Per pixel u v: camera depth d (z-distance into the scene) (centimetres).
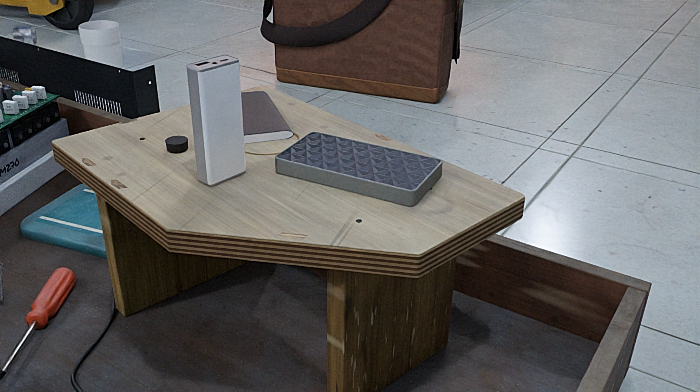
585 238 100.8
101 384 67.6
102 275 83.9
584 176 119.1
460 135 134.2
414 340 68.3
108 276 83.8
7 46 118.8
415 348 69.0
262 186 62.3
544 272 74.6
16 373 68.7
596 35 202.5
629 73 170.9
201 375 68.9
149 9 221.6
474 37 198.3
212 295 80.7
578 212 107.7
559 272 73.6
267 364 70.5
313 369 70.0
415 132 135.1
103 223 72.2
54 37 190.7
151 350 72.1
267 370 69.7
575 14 225.6
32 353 71.4
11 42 117.7
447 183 63.5
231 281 83.3
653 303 87.1
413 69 146.5
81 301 79.3
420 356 70.3
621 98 154.9
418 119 141.6
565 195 112.7
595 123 140.9
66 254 87.9
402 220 57.3
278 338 74.1
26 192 100.8
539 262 74.5
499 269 77.7
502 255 76.7
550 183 116.5
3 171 96.7
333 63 152.4
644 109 148.6
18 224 94.2
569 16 223.0
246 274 84.6
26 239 90.9
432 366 70.7
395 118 141.5
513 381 68.9
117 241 72.4
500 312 78.8
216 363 70.5
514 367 70.7
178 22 207.6
